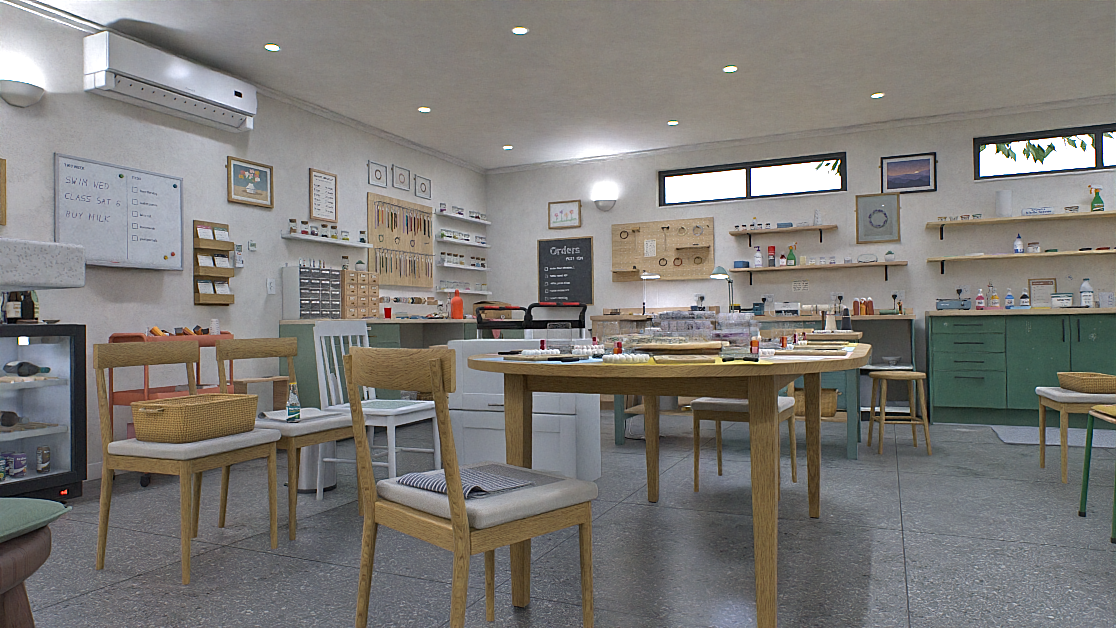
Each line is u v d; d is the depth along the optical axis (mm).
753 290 6811
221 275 4764
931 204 6179
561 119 6101
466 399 3876
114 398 3922
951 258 5911
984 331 5505
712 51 4608
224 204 4870
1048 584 2255
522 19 4084
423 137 6625
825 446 4760
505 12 3989
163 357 2799
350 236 6012
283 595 2250
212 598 2233
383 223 6371
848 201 6460
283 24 4108
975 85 5354
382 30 4210
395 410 3304
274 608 2147
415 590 2277
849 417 4315
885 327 6299
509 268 7933
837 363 1779
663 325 2225
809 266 6419
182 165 4583
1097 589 2208
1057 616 2014
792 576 2356
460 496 1487
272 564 2545
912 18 4143
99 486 3847
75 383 3446
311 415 3098
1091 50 4680
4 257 448
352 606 2154
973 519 2992
